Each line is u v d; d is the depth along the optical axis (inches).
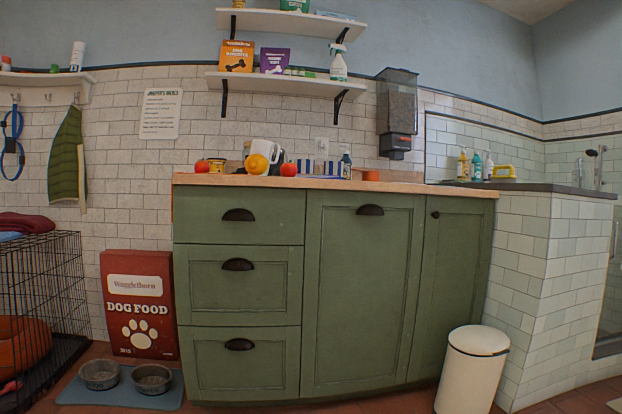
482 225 47.86
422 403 45.71
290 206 40.44
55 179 51.33
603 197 39.98
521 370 38.47
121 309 52.54
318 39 63.98
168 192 59.46
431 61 70.52
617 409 37.85
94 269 56.42
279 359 41.77
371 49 66.83
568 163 71.80
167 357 55.41
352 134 67.09
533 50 79.65
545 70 76.53
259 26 58.54
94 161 55.14
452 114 72.59
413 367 46.59
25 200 51.34
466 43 72.87
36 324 45.44
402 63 68.76
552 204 36.78
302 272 41.35
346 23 56.55
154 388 42.45
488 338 38.52
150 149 58.00
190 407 42.03
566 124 71.64
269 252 40.23
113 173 56.42
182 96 58.54
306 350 42.23
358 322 44.01
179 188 37.19
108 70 54.05
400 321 45.59
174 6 56.02
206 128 60.30
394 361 45.98
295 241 40.88
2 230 42.23
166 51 56.85
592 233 40.29
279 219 40.24
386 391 49.92
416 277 45.28
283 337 41.37
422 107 70.53
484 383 36.58
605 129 59.98
